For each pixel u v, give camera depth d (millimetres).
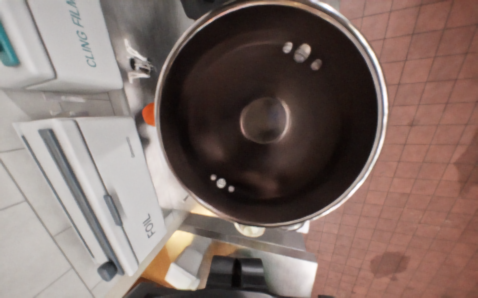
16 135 230
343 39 84
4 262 222
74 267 305
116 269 294
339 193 116
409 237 1187
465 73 789
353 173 110
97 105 339
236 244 560
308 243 1521
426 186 1029
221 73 176
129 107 406
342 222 1322
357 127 111
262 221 151
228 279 99
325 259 1526
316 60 122
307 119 219
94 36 236
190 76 147
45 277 264
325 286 1659
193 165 190
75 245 306
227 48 136
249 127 374
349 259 1436
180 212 666
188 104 175
